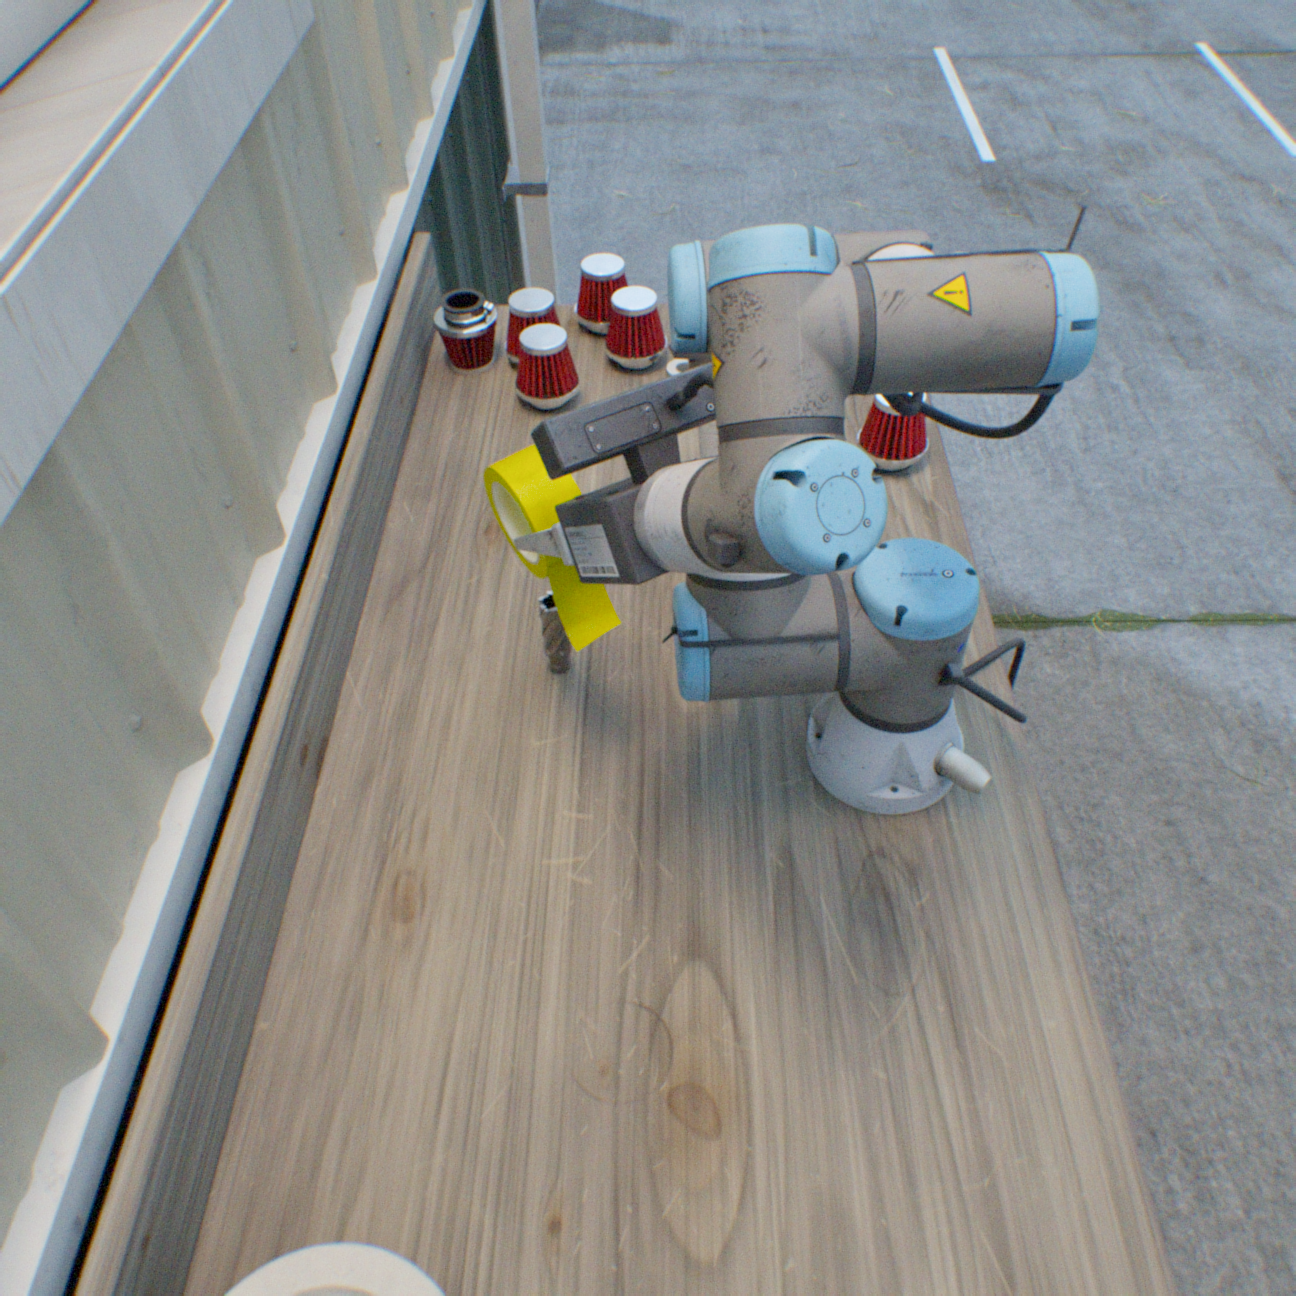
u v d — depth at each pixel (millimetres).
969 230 3373
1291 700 2103
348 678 1031
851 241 729
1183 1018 1686
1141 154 3704
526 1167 735
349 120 1254
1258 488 2526
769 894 869
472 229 1969
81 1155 641
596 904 866
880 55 4345
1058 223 3392
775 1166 732
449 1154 741
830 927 849
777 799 930
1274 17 4540
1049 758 2022
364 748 975
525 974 828
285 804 871
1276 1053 1647
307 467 1060
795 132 3876
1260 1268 1455
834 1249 698
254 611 929
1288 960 1747
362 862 896
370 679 1030
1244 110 3927
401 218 1410
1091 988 813
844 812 920
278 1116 760
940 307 526
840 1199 717
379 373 1193
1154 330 2978
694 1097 764
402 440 1253
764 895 869
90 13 826
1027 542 2418
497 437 1278
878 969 825
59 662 657
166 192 753
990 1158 733
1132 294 3104
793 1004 808
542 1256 698
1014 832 903
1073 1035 788
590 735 980
